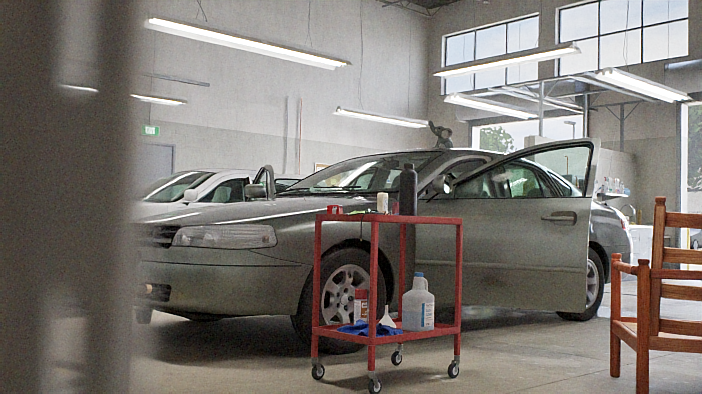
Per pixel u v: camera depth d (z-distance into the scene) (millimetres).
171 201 7815
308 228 3929
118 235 70
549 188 5907
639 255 11127
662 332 3308
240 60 12856
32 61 94
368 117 13570
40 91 91
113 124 72
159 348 4124
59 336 86
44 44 91
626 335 3274
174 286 3771
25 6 94
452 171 6801
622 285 10094
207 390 3128
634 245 11016
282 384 3285
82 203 78
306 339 4019
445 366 3818
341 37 14547
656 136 12232
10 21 93
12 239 93
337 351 4044
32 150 92
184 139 12058
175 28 6629
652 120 12300
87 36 79
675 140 11980
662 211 2944
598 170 11570
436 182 4349
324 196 4797
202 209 4433
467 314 6170
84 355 75
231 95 12714
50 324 85
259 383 3292
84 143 78
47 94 89
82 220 78
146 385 3191
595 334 5169
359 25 14898
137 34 70
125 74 71
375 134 15175
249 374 3482
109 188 72
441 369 3734
